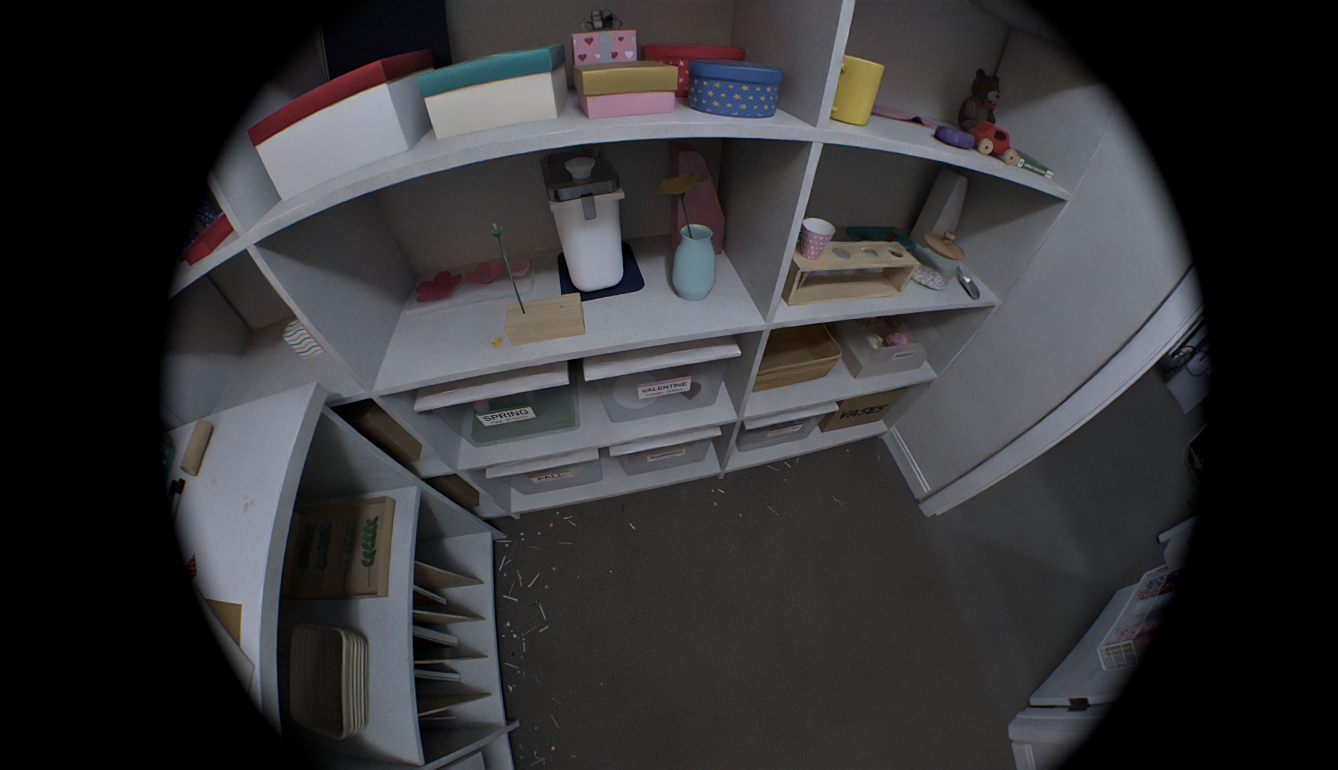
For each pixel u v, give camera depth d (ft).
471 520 3.119
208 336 1.507
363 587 1.849
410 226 2.092
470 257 2.460
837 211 2.921
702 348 2.509
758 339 2.329
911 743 2.515
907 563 3.724
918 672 2.978
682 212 2.261
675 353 2.479
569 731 2.651
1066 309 2.034
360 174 0.966
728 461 4.191
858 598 3.507
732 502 4.159
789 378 3.188
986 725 2.475
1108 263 1.573
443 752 1.574
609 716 2.775
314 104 0.734
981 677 2.837
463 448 2.810
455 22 1.192
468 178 1.985
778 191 1.659
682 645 3.224
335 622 1.667
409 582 1.950
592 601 3.435
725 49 1.303
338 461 1.855
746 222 2.129
